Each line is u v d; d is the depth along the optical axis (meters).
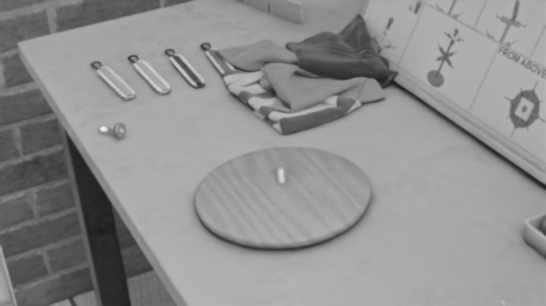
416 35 1.181
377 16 1.254
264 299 0.844
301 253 0.900
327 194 0.948
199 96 1.202
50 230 1.976
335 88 1.136
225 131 1.118
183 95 1.208
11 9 1.733
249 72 1.242
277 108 1.128
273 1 1.410
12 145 1.851
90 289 2.089
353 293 0.843
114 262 1.556
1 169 1.863
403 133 1.085
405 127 1.097
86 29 1.422
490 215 0.933
